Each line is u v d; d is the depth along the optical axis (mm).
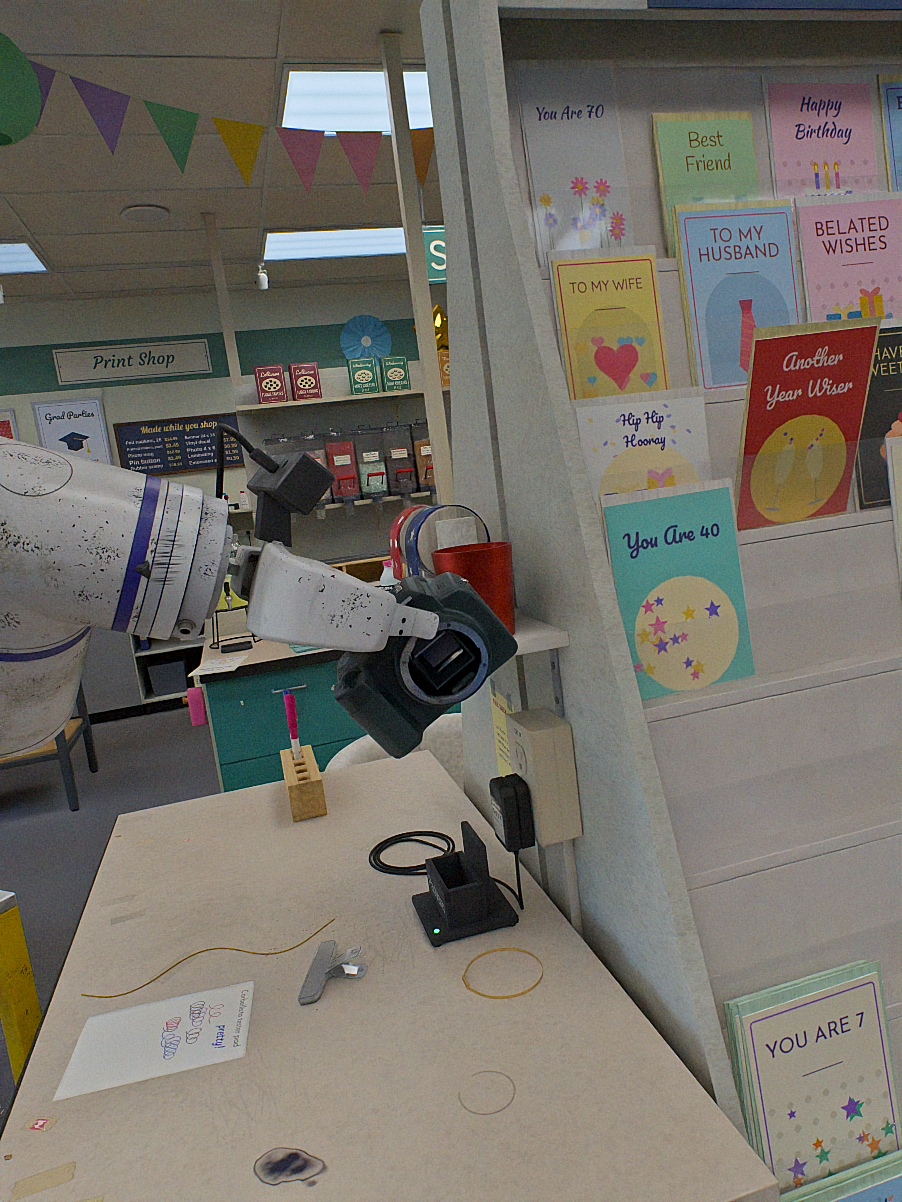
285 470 481
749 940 695
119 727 5391
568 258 774
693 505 740
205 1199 531
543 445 726
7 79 2301
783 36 952
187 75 2972
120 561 461
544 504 746
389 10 2724
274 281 5873
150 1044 690
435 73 847
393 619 514
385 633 476
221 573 501
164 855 1065
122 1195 543
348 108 3330
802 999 652
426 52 864
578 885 824
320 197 4329
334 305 6176
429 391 3045
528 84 792
